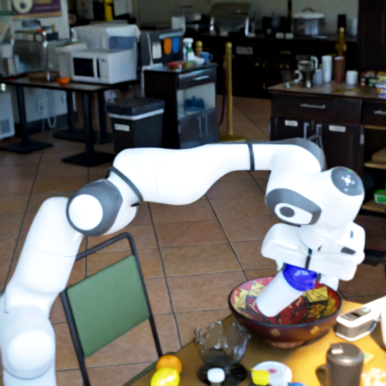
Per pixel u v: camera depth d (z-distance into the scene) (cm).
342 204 134.0
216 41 951.0
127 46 703.5
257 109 868.7
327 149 485.6
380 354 184.2
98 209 139.6
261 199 536.9
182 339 339.3
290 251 151.4
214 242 456.6
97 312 216.7
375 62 502.5
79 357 209.9
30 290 151.6
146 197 144.8
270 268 415.5
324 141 485.5
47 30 654.9
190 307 370.8
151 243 458.2
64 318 363.4
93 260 434.5
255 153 146.1
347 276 152.7
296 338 180.4
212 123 649.4
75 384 305.3
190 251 443.4
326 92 475.0
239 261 426.5
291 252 151.5
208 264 423.3
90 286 215.2
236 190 560.1
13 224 500.8
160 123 606.8
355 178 135.7
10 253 449.4
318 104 481.0
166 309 369.4
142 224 493.2
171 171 140.9
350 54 841.7
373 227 342.7
